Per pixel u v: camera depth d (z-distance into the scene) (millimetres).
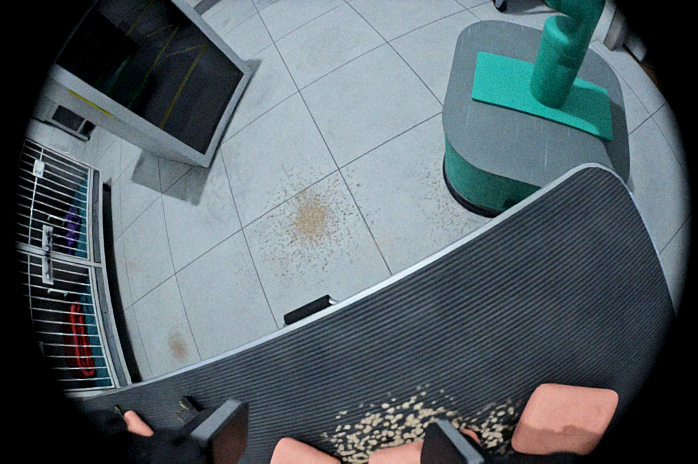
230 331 965
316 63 1129
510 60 572
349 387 228
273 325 924
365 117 999
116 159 1498
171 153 1054
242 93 1216
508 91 558
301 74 1136
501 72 572
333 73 1088
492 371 199
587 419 138
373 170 945
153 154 1249
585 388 155
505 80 566
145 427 265
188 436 53
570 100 510
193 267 1076
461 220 833
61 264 912
